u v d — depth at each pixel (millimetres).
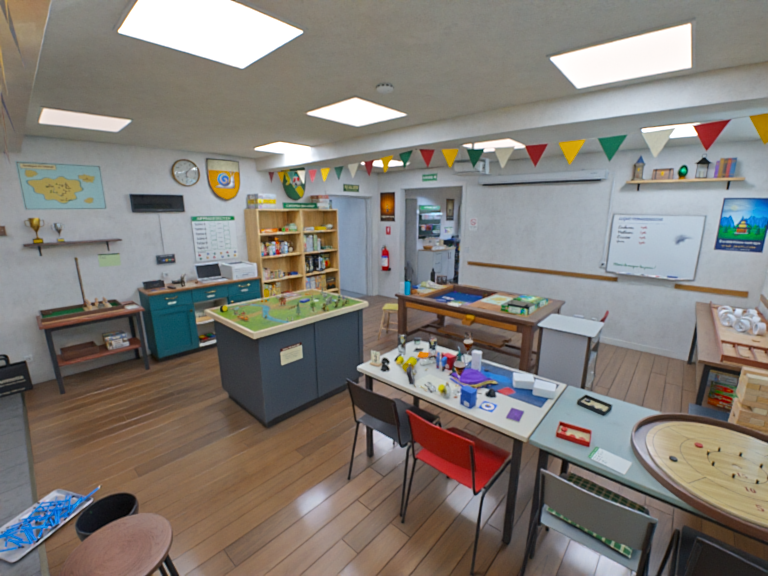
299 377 3049
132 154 3972
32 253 3454
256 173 5149
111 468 2421
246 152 4591
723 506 1203
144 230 4185
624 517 1188
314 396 3215
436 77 2025
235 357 3041
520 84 2122
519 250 5400
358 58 1769
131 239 4097
